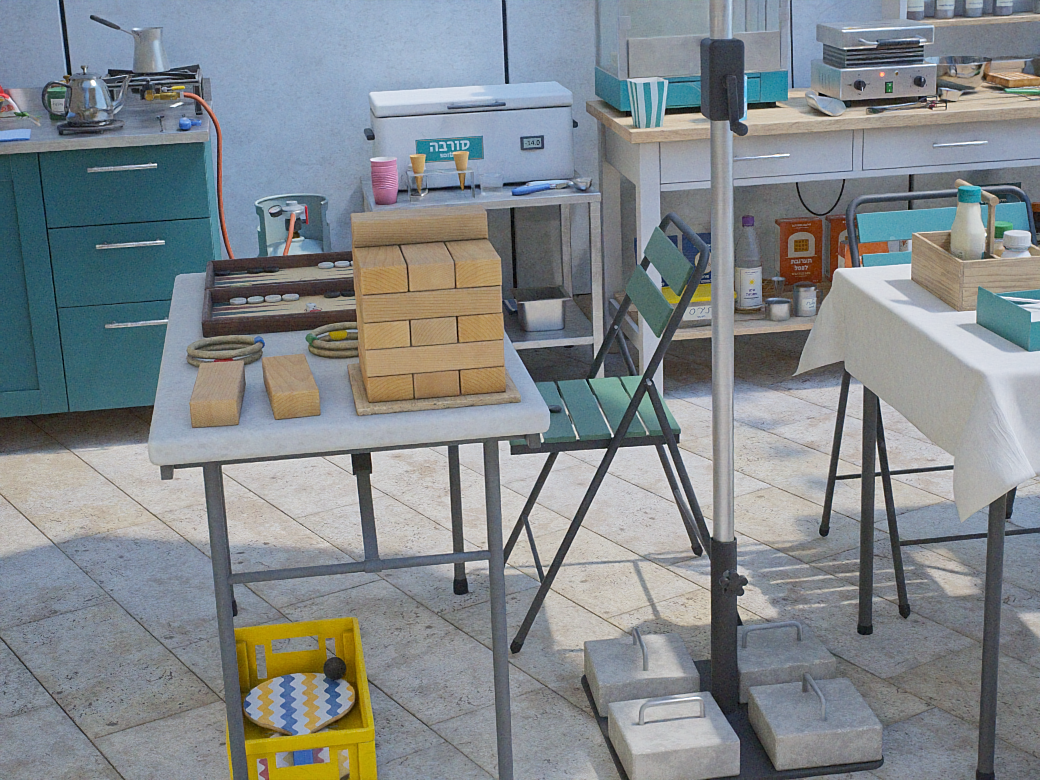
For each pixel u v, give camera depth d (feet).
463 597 12.316
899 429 15.453
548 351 18.339
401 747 10.267
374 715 10.666
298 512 14.065
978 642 11.307
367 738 9.611
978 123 16.151
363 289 8.393
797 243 17.849
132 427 16.398
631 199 18.193
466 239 8.869
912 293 10.367
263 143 17.453
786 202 18.458
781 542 13.056
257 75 17.252
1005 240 9.963
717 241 9.505
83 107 15.075
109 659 11.577
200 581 12.783
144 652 11.659
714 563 10.069
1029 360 8.939
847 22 16.874
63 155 15.038
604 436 11.073
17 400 15.593
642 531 13.379
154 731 10.582
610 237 17.782
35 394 15.602
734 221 18.431
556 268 18.285
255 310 10.534
